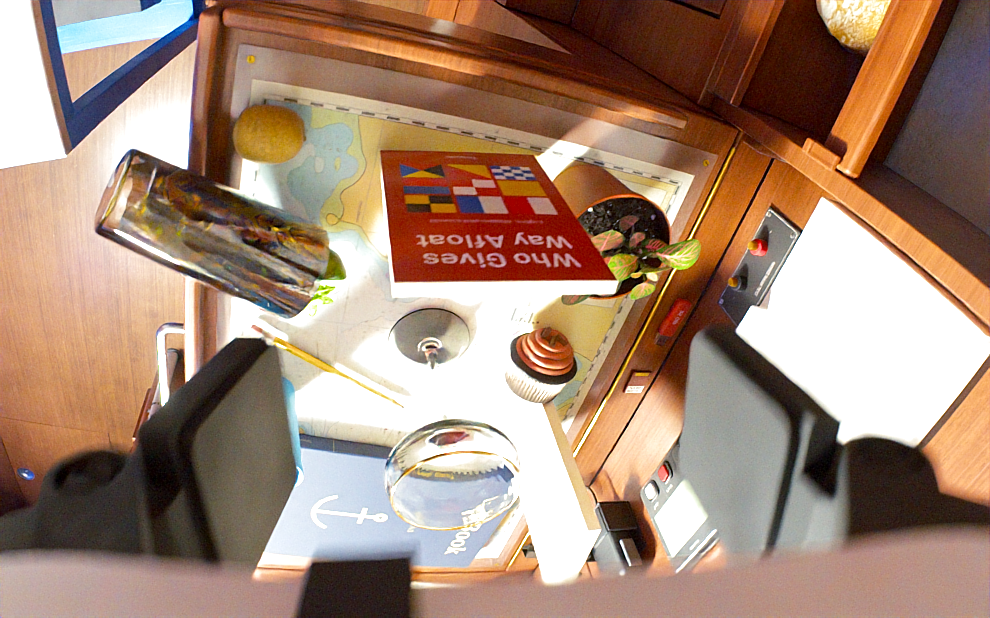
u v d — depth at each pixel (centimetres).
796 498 7.0
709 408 9.6
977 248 34.8
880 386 33.2
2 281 123.7
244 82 38.5
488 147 45.3
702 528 51.1
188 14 83.6
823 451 6.9
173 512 6.5
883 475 5.8
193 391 7.7
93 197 118.2
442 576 82.5
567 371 53.2
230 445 8.0
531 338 53.2
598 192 42.1
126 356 145.0
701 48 49.7
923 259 29.5
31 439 154.9
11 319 130.3
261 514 9.0
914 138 53.4
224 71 37.7
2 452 155.6
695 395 10.3
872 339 34.3
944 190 50.6
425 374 57.9
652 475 60.0
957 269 27.2
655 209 42.8
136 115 110.5
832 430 6.8
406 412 60.5
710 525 9.4
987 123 45.6
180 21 83.9
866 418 33.9
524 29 66.6
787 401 7.3
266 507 9.2
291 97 39.9
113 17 80.5
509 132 44.9
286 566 74.2
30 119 40.3
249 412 8.8
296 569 75.5
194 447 6.8
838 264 37.7
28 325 132.6
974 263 29.1
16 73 37.8
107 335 139.9
